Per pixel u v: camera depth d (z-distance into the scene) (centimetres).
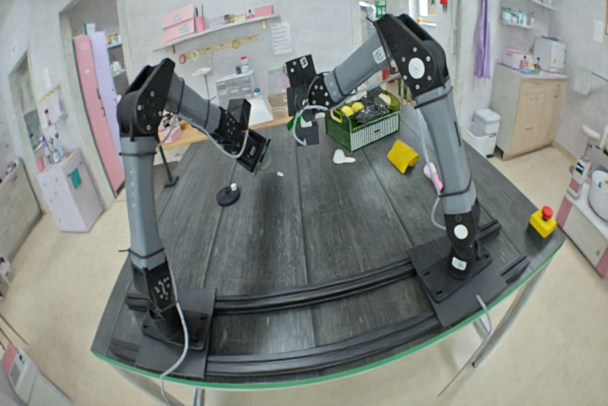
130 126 27.9
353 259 55.4
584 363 46.5
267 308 44.3
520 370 67.7
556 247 42.9
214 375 31.5
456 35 197.7
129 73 154.2
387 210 68.2
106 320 34.1
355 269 52.9
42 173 119.5
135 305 38.7
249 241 61.9
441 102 34.1
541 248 44.8
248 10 162.2
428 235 58.3
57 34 109.6
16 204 103.7
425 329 36.2
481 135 220.7
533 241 47.5
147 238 30.5
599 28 122.1
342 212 69.4
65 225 149.8
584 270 90.4
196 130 144.1
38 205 162.1
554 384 50.7
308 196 76.7
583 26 146.2
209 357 32.6
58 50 116.9
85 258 131.6
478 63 206.4
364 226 64.0
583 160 106.5
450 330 37.5
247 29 167.6
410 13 386.8
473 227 36.4
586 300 73.8
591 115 157.1
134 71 156.0
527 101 188.3
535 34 207.4
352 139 95.7
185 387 77.9
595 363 40.7
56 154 132.2
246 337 39.7
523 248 47.0
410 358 93.6
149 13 142.5
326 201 74.1
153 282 29.9
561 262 105.6
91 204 172.7
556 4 180.6
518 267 40.3
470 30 195.9
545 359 64.4
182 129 146.7
